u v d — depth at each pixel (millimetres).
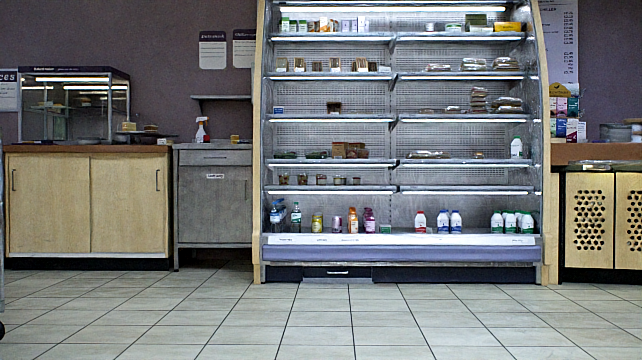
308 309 3173
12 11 4886
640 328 2806
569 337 2654
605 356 2386
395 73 4550
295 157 4233
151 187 4323
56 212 4312
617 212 3783
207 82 4874
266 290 3666
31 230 4318
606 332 2736
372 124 4562
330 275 3891
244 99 4797
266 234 3857
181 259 4909
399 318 2986
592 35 4684
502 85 4539
